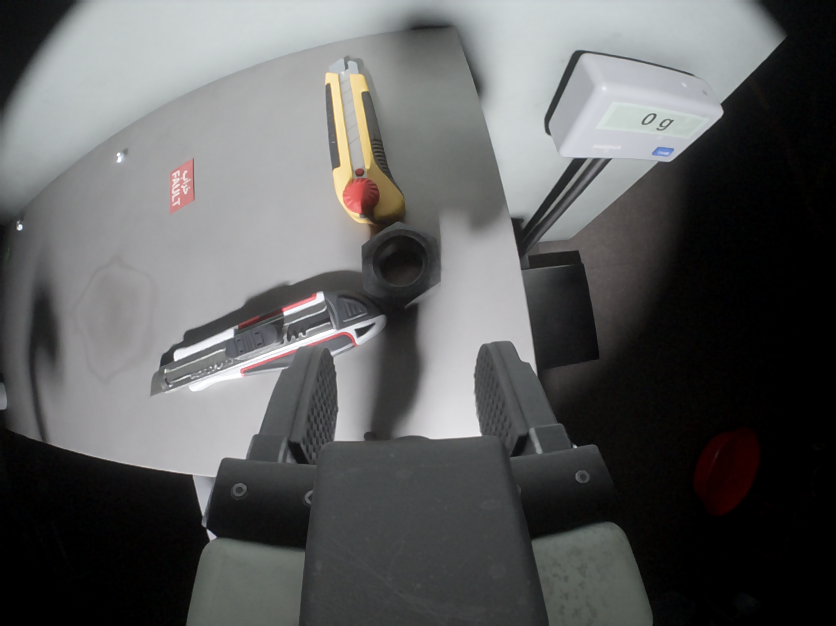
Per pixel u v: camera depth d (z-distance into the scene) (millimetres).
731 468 933
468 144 235
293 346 210
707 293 1041
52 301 245
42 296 248
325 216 233
